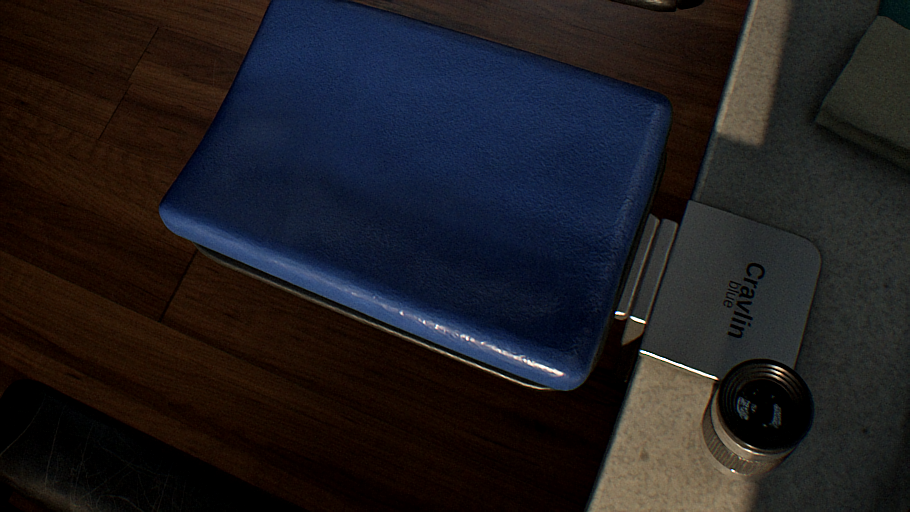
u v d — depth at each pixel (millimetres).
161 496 639
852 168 603
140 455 656
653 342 569
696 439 547
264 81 677
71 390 1403
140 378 1393
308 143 648
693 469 540
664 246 595
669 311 576
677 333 568
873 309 560
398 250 594
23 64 1701
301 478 1282
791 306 561
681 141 1401
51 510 668
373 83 657
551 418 1255
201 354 1393
